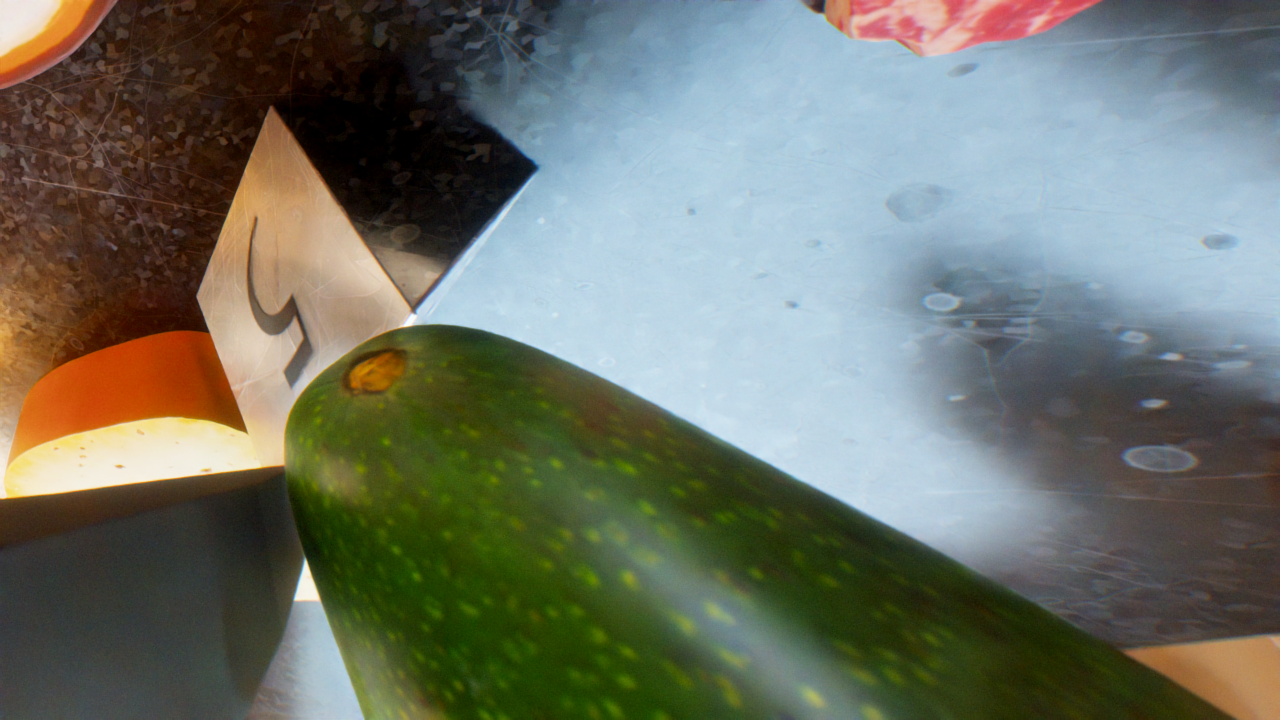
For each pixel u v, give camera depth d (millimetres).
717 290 149
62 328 224
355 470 73
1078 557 160
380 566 69
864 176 131
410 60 141
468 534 65
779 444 165
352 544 72
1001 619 58
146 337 212
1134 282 130
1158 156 120
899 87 123
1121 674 57
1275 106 115
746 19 123
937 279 137
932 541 167
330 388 81
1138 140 120
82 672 59
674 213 143
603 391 71
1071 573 162
